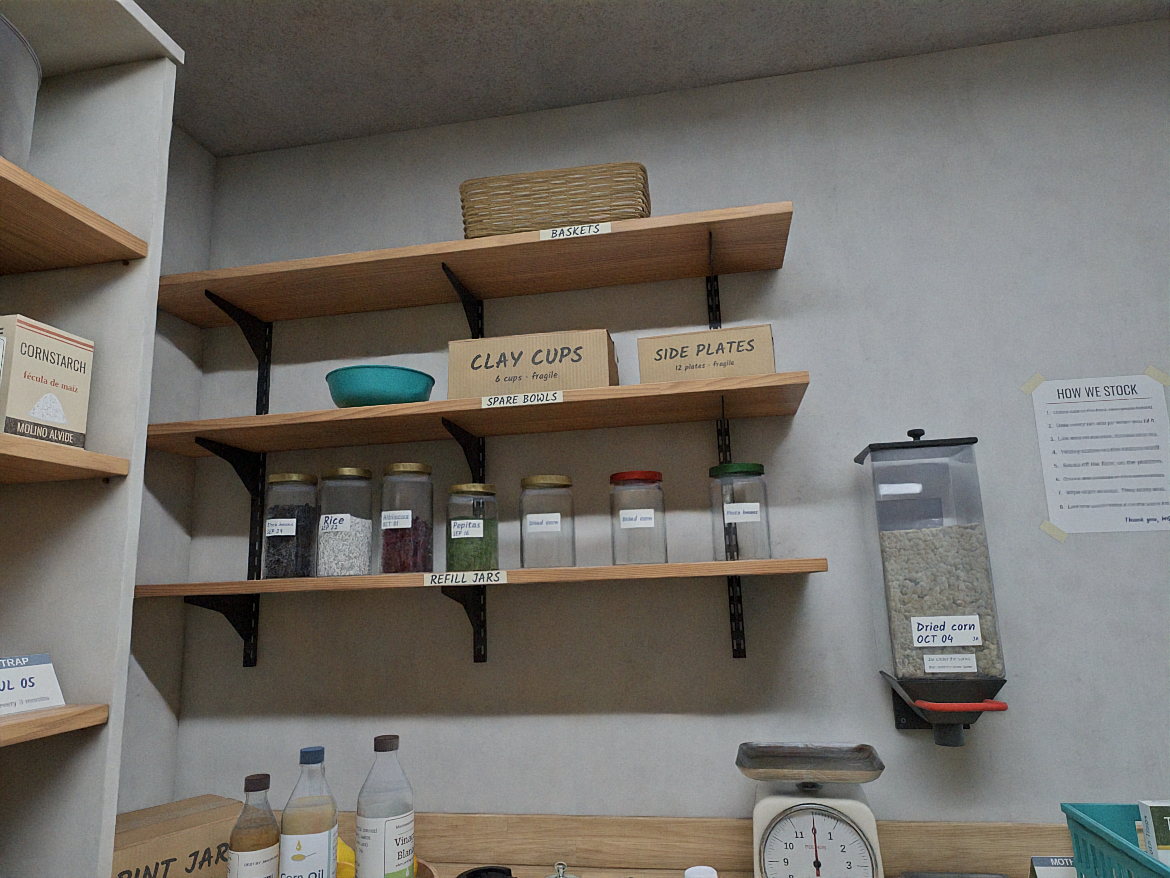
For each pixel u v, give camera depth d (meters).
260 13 1.362
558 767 1.400
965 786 1.274
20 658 0.877
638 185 1.360
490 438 1.546
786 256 1.504
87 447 0.972
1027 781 1.259
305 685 1.519
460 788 1.426
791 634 1.370
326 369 1.645
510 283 1.510
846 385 1.435
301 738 1.500
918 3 1.395
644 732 1.384
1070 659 1.281
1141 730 1.243
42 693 0.874
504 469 1.528
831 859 1.068
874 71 1.543
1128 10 1.431
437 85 1.573
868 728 1.318
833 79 1.556
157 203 1.033
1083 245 1.404
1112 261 1.389
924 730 1.301
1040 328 1.390
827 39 1.479
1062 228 1.416
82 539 0.948
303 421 1.350
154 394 1.551
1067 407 1.355
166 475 1.568
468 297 1.537
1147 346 1.351
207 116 1.648
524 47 1.472
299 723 1.507
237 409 1.667
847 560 1.376
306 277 1.447
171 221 1.636
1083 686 1.270
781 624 1.376
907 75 1.528
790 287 1.490
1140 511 1.302
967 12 1.421
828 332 1.460
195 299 1.534
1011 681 1.291
